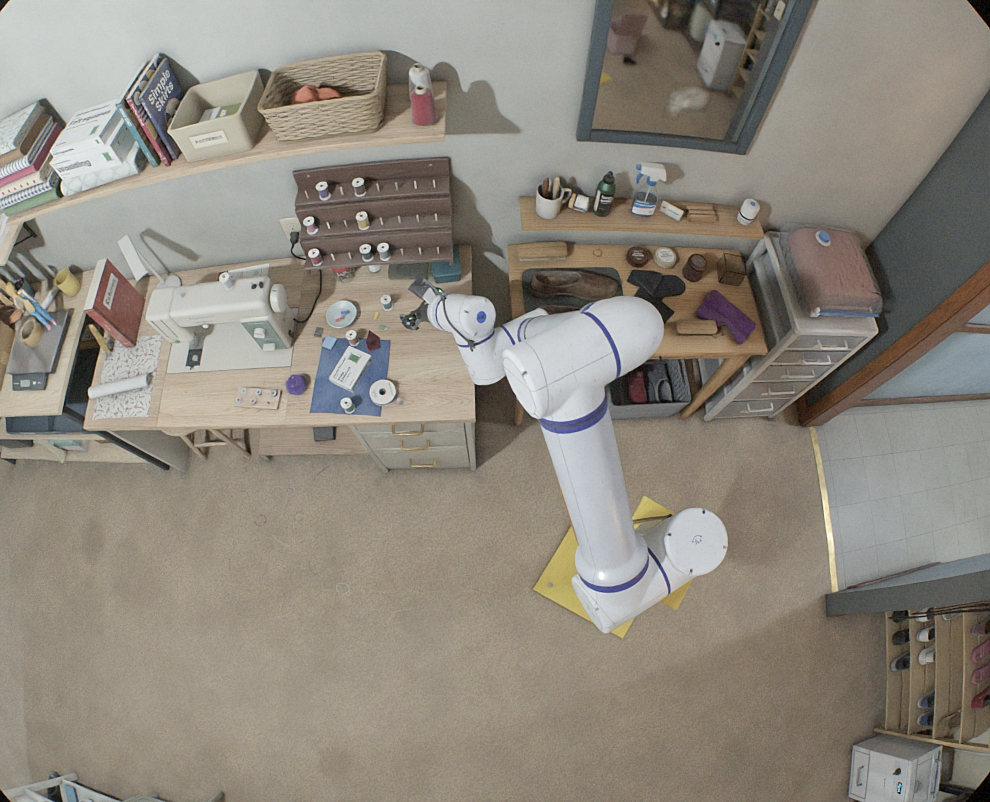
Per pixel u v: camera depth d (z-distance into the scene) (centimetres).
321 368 162.4
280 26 93.3
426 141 107.7
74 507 218.2
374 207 144.9
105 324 149.2
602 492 93.3
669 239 176.5
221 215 153.0
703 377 236.7
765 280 173.3
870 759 157.5
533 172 146.8
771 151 132.4
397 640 202.2
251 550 214.3
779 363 175.8
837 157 130.1
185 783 172.1
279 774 178.1
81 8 71.4
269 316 146.2
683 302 169.6
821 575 207.6
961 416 234.4
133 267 137.9
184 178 134.4
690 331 161.9
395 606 207.3
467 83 115.6
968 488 218.7
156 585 206.7
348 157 136.9
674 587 113.7
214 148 103.4
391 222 149.2
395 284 173.0
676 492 223.5
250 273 175.3
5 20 63.4
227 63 100.1
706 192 152.5
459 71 111.9
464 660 199.4
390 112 109.7
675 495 223.1
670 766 180.0
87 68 88.1
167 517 218.4
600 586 106.4
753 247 178.5
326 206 143.2
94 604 201.0
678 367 229.8
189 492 223.0
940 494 218.4
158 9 80.0
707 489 223.7
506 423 235.1
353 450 220.5
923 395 228.5
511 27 100.0
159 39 87.9
